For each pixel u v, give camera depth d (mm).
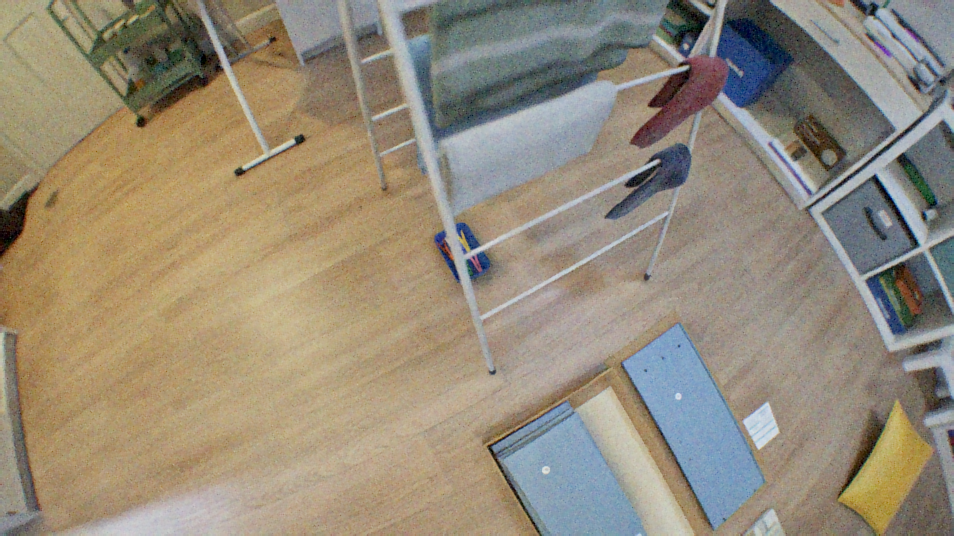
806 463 865
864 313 1054
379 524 832
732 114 1296
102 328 979
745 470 856
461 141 424
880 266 960
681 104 589
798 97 1266
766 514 801
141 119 1303
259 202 1167
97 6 887
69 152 1315
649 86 1411
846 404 927
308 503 841
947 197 747
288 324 1019
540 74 593
